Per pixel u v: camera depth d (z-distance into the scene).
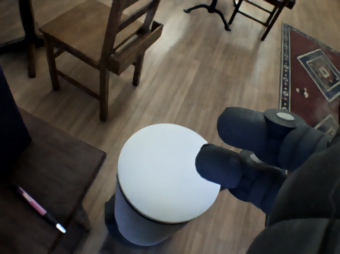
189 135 0.764
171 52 1.914
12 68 1.399
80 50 1.040
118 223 0.945
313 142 0.087
